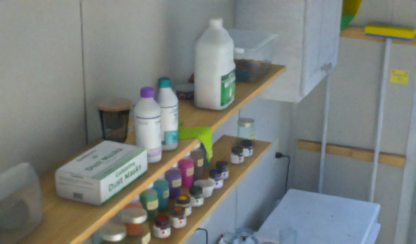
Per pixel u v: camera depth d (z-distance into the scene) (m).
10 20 1.572
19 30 1.608
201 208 2.377
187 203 2.303
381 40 3.705
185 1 2.434
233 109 2.311
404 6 3.623
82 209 1.623
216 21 2.228
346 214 3.518
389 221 4.073
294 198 3.654
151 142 1.852
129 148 1.790
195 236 2.890
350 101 3.889
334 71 3.856
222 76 2.243
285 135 3.967
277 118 3.758
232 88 2.337
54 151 1.827
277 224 3.389
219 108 2.279
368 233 3.375
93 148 1.780
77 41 1.844
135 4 2.105
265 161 3.676
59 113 1.820
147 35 2.211
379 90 3.814
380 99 3.764
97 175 1.635
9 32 1.576
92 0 1.879
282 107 3.815
